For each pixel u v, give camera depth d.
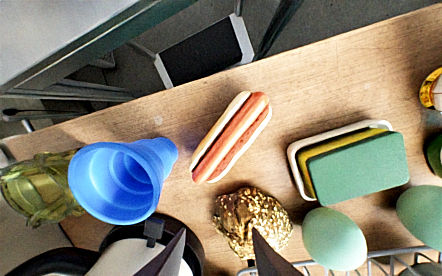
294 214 0.188
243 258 0.178
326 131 0.157
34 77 0.218
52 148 0.186
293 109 0.154
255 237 0.087
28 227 0.199
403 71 0.138
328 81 0.144
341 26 0.878
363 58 0.137
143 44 0.977
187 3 0.201
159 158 0.122
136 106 0.164
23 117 0.245
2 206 0.183
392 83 0.141
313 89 0.147
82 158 0.100
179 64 0.762
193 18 0.918
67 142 0.182
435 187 0.139
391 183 0.130
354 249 0.127
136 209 0.118
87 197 0.109
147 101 0.162
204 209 0.195
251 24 0.906
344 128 0.144
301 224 0.191
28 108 0.724
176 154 0.169
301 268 0.211
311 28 0.890
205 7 0.899
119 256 0.153
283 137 0.162
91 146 0.092
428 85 0.136
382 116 0.149
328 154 0.128
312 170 0.132
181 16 0.920
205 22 0.920
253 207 0.155
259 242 0.079
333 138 0.150
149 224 0.155
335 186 0.135
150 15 0.195
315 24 0.884
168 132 0.170
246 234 0.154
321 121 0.155
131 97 0.489
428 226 0.134
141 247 0.163
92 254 0.161
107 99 0.415
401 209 0.156
